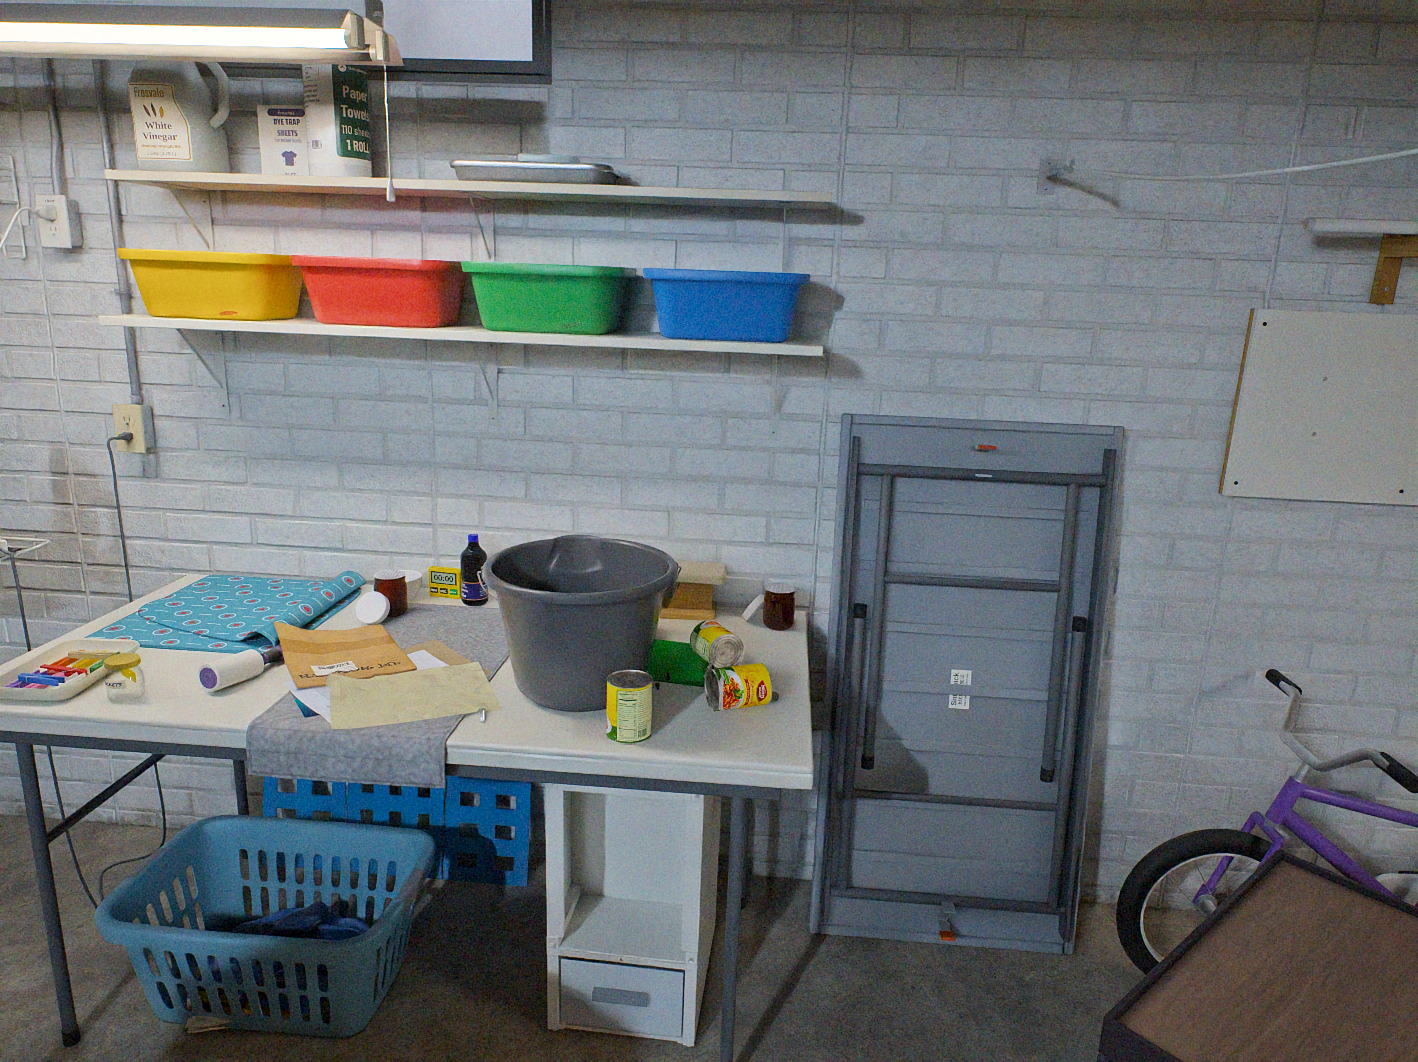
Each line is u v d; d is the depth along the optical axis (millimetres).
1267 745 2272
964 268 2056
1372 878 2018
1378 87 1907
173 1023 1927
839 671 2143
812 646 2304
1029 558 2130
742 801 1656
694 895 1818
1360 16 1883
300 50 1536
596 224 2095
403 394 2226
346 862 2151
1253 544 2155
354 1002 1868
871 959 2185
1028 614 2145
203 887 2133
